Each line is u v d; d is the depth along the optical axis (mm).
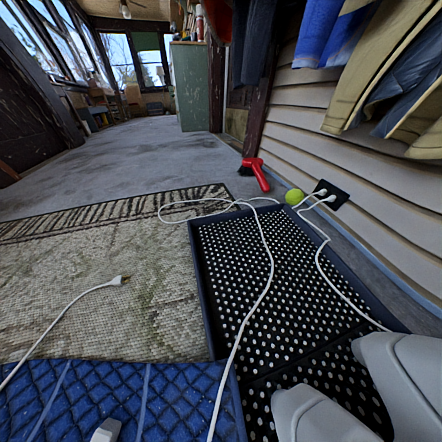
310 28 229
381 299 242
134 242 371
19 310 234
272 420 135
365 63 184
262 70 395
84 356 190
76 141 1420
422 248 217
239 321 218
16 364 175
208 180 642
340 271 276
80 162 975
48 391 157
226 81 1150
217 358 177
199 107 1481
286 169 567
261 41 338
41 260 325
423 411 101
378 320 199
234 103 1159
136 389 162
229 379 150
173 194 549
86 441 133
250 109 674
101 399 153
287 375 168
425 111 187
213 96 1244
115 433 129
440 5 136
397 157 229
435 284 211
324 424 81
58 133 1250
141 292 273
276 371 172
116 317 237
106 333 217
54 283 280
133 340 212
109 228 414
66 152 1284
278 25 378
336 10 215
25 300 249
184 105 1432
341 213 372
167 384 163
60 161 1060
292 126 484
